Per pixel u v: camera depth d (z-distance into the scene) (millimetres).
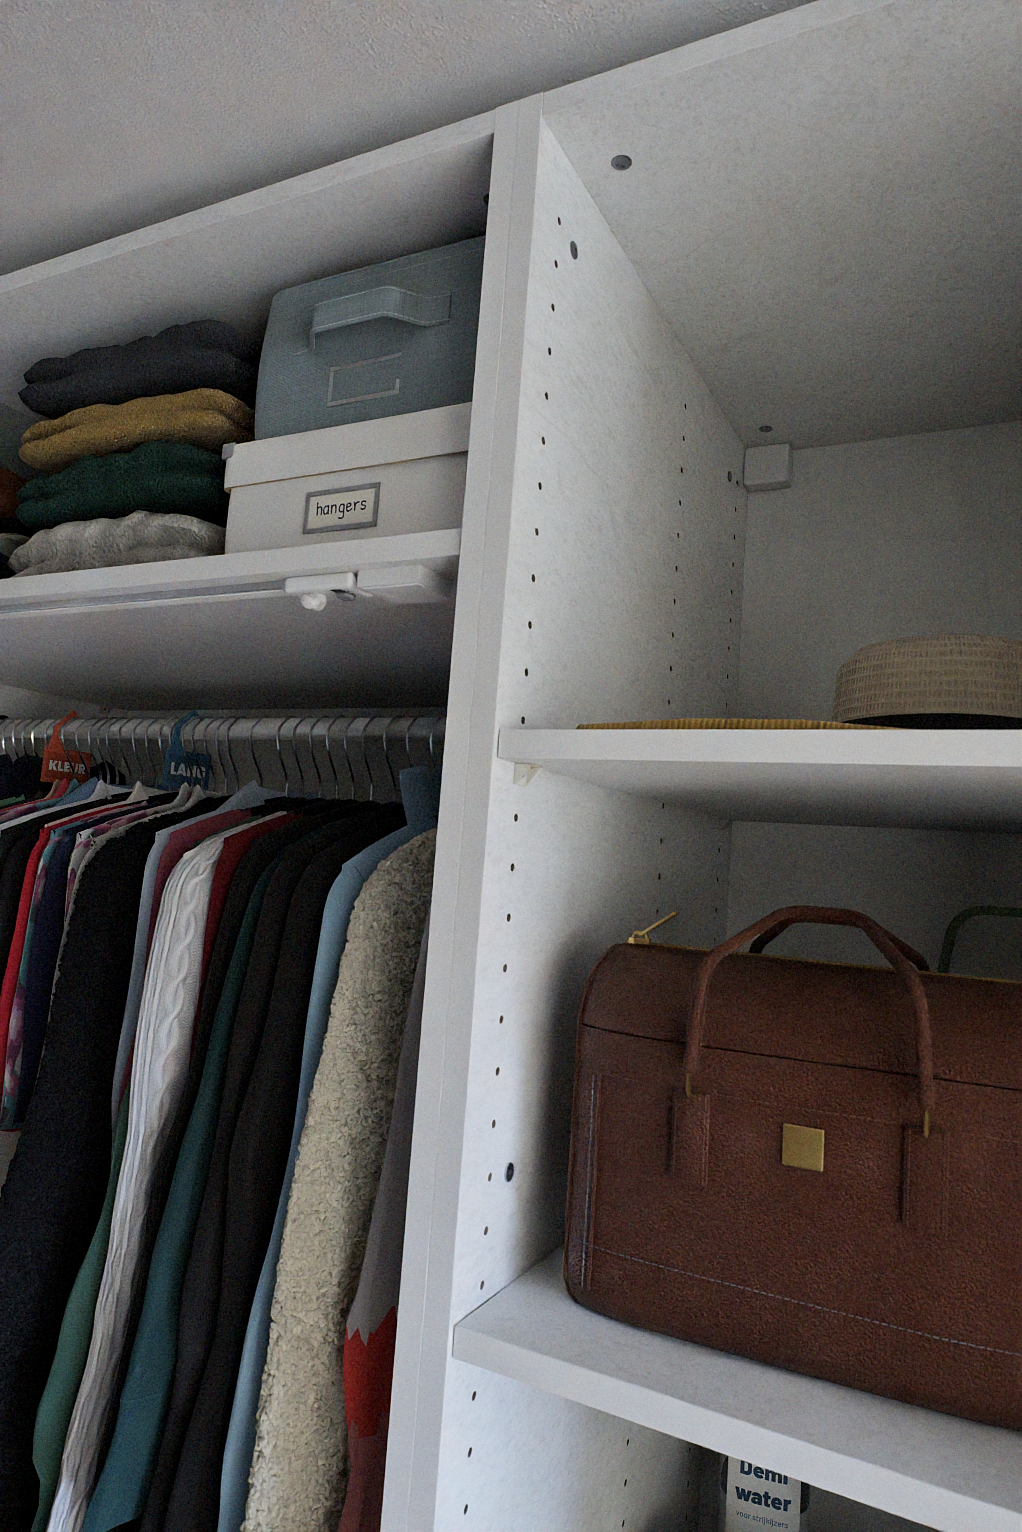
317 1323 680
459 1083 578
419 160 695
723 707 1056
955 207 703
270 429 801
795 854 1057
